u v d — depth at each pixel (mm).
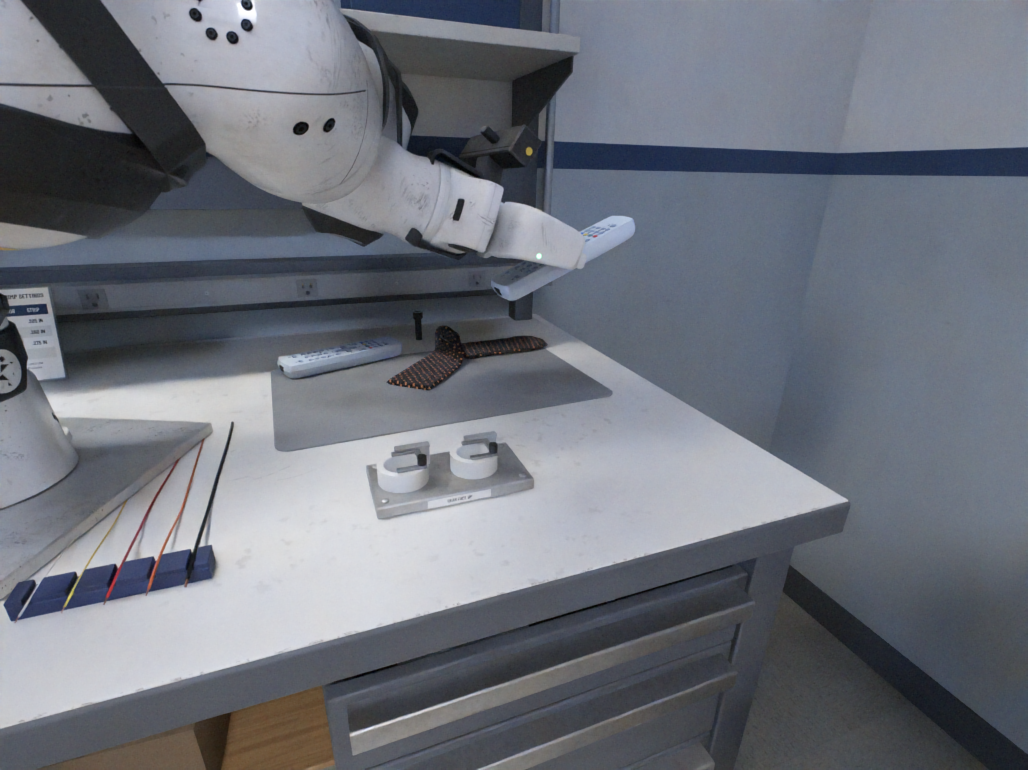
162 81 220
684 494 505
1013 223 992
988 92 1004
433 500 472
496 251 540
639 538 442
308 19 237
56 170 190
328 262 911
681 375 1372
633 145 1097
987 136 1013
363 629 350
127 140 208
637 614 498
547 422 647
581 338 1222
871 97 1205
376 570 401
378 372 790
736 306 1355
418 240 514
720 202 1224
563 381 768
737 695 613
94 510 445
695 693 537
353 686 414
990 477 1075
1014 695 1082
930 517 1194
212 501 478
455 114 954
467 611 373
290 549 422
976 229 1047
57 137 187
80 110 193
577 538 441
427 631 366
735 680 556
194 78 229
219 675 320
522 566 408
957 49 1041
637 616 496
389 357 850
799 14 1125
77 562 404
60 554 399
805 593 1541
